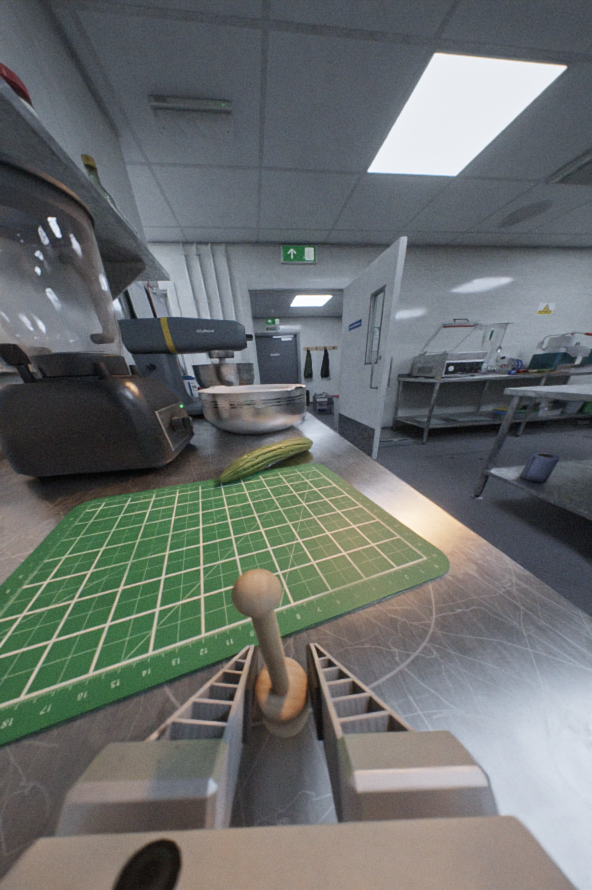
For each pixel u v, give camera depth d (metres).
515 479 1.304
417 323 2.588
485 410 3.241
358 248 2.205
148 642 0.123
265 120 1.074
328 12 0.757
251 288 2.240
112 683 0.107
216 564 0.171
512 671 0.106
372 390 2.033
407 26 0.796
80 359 0.305
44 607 0.144
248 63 0.873
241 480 0.303
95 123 0.930
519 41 0.845
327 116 1.068
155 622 0.132
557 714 0.093
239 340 0.742
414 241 2.177
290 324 5.085
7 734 0.093
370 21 0.780
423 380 2.414
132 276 0.730
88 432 0.306
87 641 0.124
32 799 0.079
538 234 2.147
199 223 1.784
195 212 1.661
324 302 4.016
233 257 2.122
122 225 0.548
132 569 0.170
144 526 0.218
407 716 0.094
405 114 1.069
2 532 0.221
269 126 1.101
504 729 0.090
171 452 0.358
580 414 2.747
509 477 1.329
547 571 0.974
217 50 0.834
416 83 0.953
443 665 0.110
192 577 0.161
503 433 1.301
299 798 0.077
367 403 2.157
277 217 1.753
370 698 0.071
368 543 0.185
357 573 0.158
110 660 0.115
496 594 0.142
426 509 0.228
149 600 0.146
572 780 0.078
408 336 2.642
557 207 1.778
